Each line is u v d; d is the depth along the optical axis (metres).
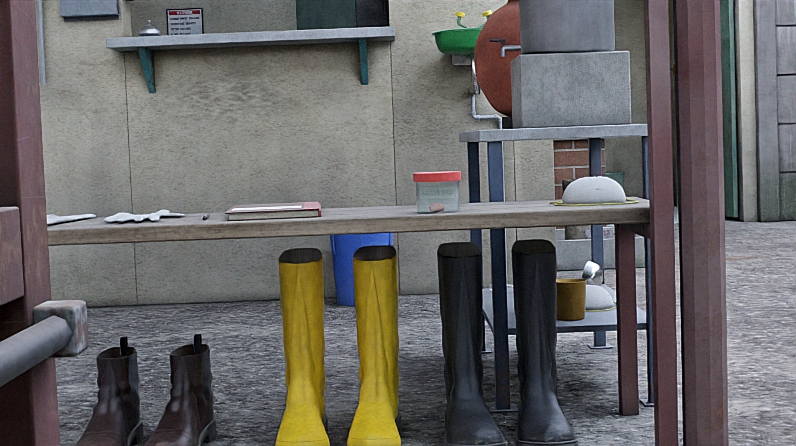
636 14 9.382
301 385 2.303
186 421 2.266
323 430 2.243
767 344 3.202
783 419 2.370
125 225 2.156
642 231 2.198
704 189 2.056
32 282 0.536
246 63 4.473
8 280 0.503
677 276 4.789
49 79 4.476
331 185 4.504
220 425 2.512
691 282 2.078
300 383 2.305
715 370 2.079
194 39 4.267
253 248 4.518
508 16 2.936
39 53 4.469
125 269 4.523
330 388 2.853
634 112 9.432
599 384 2.779
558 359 3.111
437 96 4.483
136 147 4.493
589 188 2.225
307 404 2.289
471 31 4.098
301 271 2.308
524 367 2.334
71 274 4.523
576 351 3.216
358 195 4.506
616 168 9.460
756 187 7.410
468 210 2.213
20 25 0.532
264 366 3.172
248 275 4.525
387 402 2.292
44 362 0.549
